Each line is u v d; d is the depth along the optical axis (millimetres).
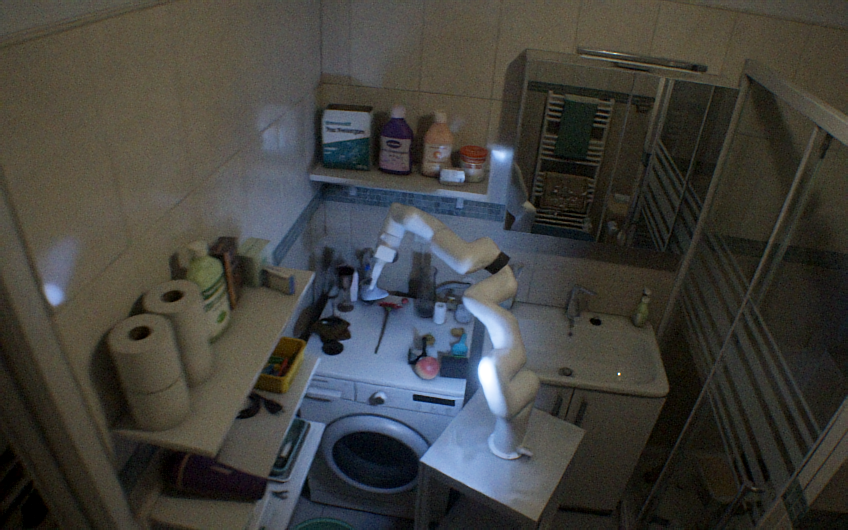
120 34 890
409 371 2011
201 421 1051
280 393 1528
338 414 2094
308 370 1618
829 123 1227
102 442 1005
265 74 1515
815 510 1075
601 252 2220
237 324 1301
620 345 2290
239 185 1468
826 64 1697
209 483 1204
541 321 2297
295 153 1859
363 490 2263
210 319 1204
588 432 2150
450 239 1650
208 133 1257
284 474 1654
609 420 2099
